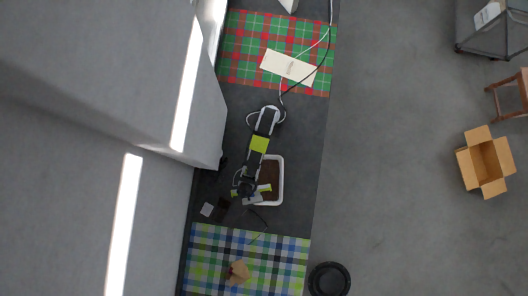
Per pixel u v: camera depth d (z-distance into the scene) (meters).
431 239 2.860
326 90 2.064
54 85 0.332
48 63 0.314
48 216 0.576
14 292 0.491
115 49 0.456
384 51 3.024
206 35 1.935
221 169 2.020
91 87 0.409
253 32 2.100
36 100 0.429
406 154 2.933
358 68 3.008
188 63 0.880
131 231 1.037
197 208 1.998
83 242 0.724
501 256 2.840
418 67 3.010
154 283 1.396
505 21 2.910
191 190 1.929
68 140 0.614
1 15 0.240
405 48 3.027
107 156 0.797
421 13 3.062
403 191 2.902
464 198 2.894
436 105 2.975
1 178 0.443
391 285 2.824
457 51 2.963
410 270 2.835
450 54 3.023
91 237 0.762
